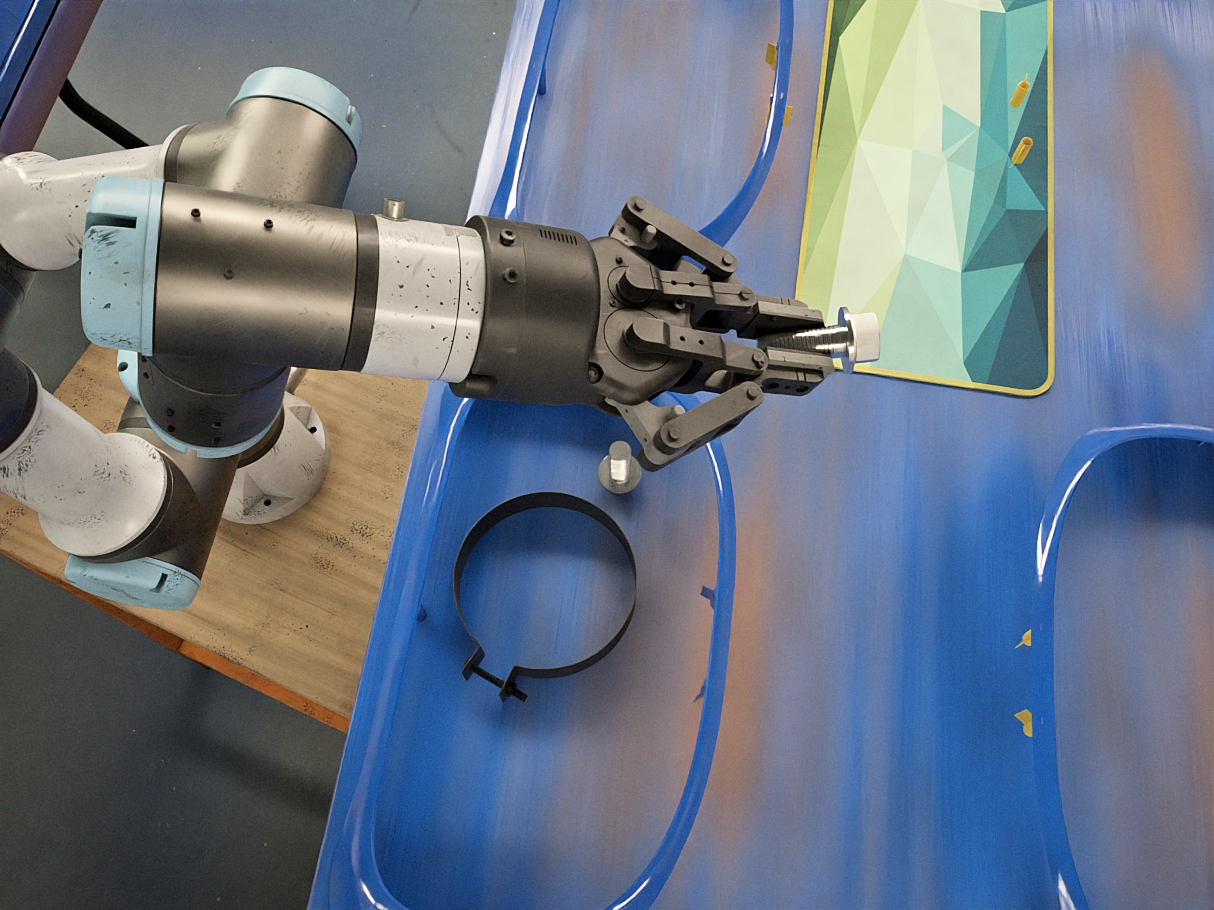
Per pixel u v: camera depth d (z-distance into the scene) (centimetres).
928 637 72.1
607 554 74.3
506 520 75.3
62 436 61.7
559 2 91.7
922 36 94.2
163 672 146.1
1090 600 73.3
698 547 74.6
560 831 66.8
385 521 92.6
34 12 94.9
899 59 93.1
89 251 34.2
